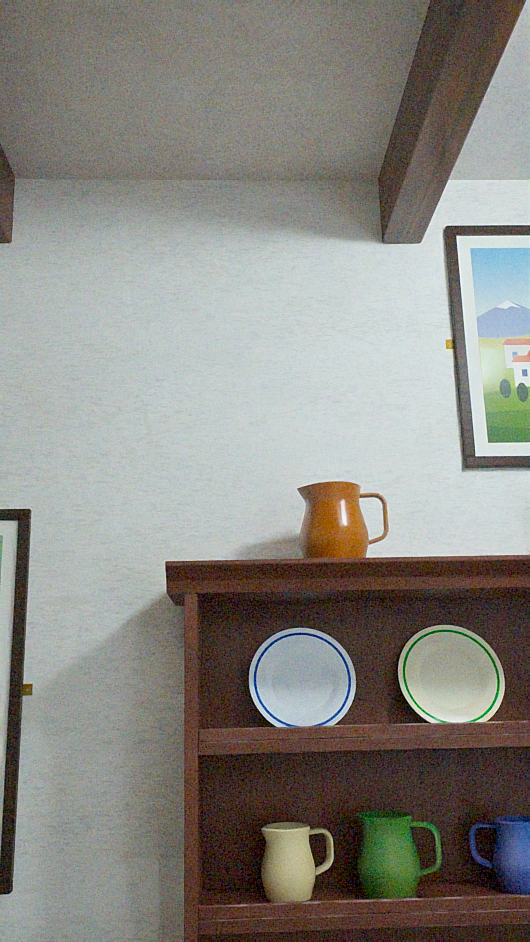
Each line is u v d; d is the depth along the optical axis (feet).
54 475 5.588
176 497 5.585
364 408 5.795
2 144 5.735
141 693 5.265
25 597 5.329
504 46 4.245
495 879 4.982
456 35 4.164
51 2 4.571
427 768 5.119
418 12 4.698
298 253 6.067
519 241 6.134
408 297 6.017
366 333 5.934
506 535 5.613
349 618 5.323
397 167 5.526
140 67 5.055
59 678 5.268
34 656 5.294
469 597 5.273
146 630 5.362
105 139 5.704
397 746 4.502
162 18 4.693
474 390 5.832
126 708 5.240
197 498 5.589
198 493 5.598
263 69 5.094
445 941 4.889
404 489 5.663
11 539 5.444
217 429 5.714
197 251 6.038
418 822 4.644
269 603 5.326
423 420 5.791
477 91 4.559
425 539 5.584
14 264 5.953
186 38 4.839
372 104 5.425
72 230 6.038
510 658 5.303
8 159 5.897
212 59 5.004
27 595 5.373
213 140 5.739
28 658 5.290
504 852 4.675
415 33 4.847
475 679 5.191
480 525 5.623
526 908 4.335
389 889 4.496
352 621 5.319
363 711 5.186
